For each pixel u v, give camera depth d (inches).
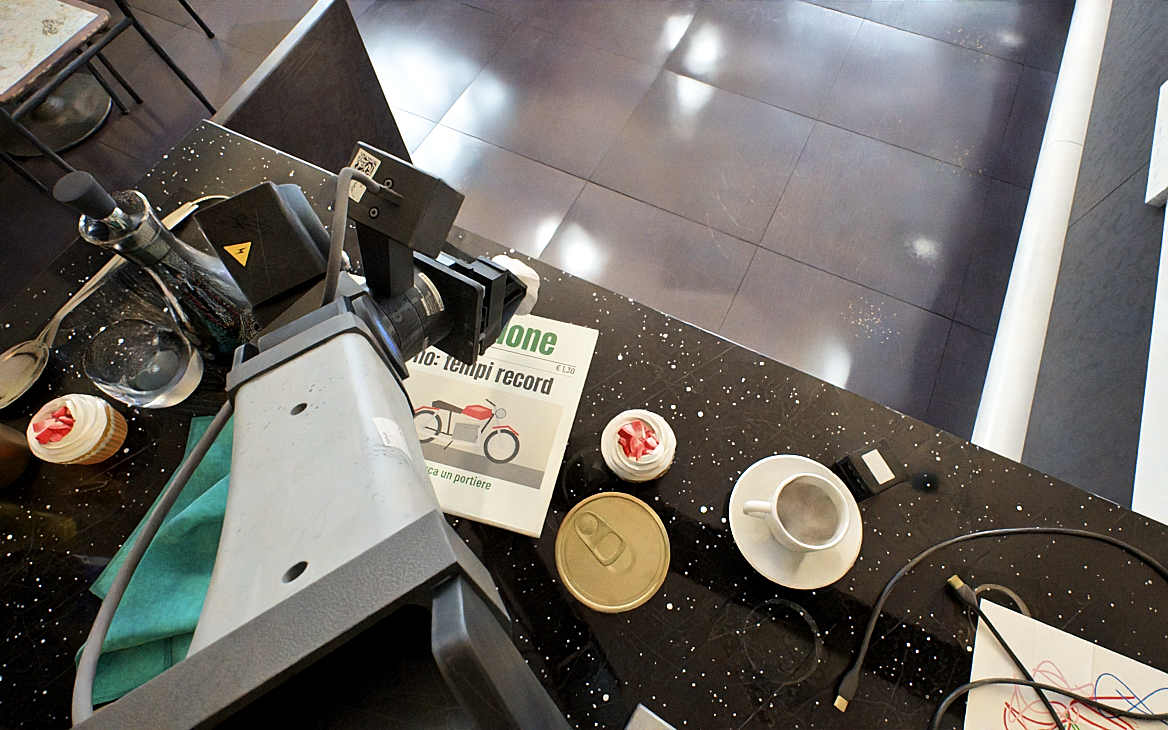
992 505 20.04
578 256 68.68
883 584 19.03
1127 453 33.68
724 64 82.07
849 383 61.36
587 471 20.75
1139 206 43.24
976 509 19.99
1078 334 43.58
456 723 4.09
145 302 24.01
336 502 6.15
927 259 67.76
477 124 77.88
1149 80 49.92
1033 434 43.52
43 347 22.82
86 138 77.86
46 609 19.08
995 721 17.35
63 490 20.74
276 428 8.03
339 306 10.58
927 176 72.98
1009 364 47.34
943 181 72.61
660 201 71.94
